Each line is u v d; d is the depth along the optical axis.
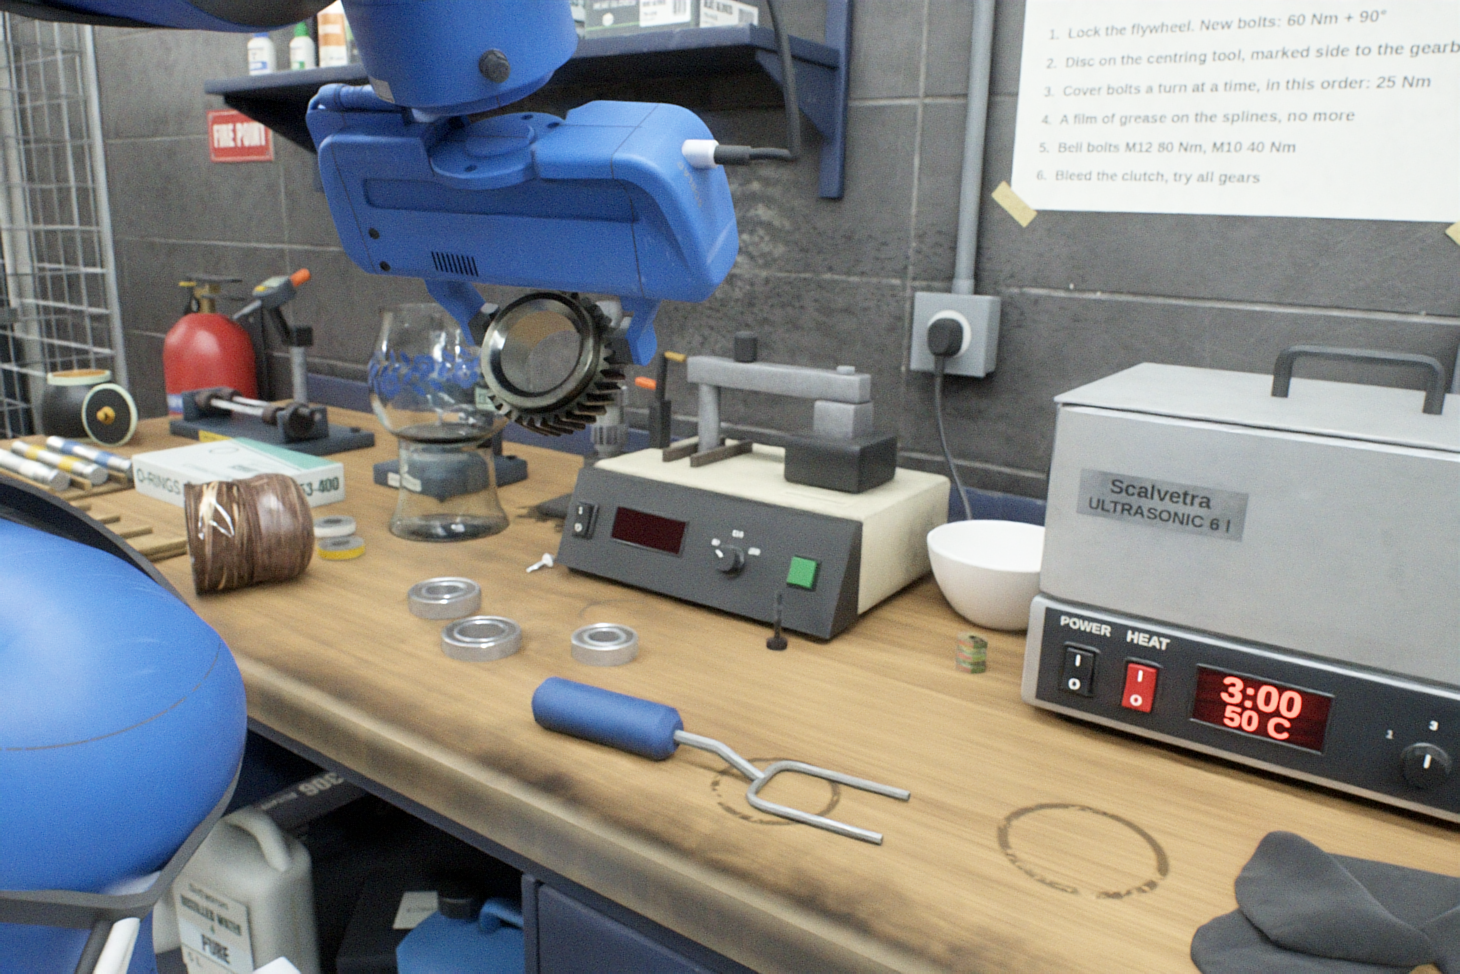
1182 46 0.964
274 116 1.634
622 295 0.470
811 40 1.180
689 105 1.290
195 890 1.329
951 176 1.118
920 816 0.602
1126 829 0.593
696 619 0.890
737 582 0.885
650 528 0.942
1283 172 0.937
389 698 0.729
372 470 1.365
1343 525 0.584
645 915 0.568
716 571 0.898
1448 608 0.562
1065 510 0.676
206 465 1.181
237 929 1.299
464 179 0.437
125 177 2.097
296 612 0.878
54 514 0.352
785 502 0.894
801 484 0.948
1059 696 0.701
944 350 1.084
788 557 0.864
